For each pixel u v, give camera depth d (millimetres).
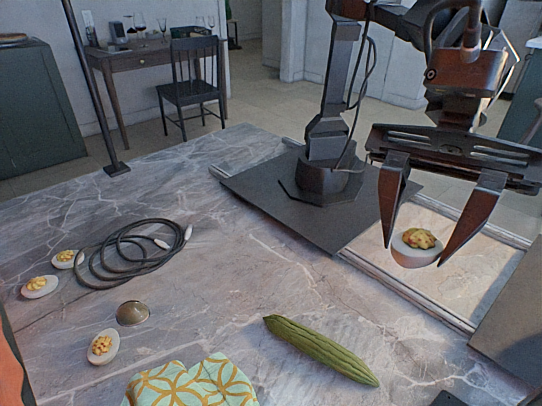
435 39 363
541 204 2200
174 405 417
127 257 678
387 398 463
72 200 857
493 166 282
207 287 624
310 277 644
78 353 518
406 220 788
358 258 657
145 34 2968
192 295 609
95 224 777
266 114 3547
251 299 601
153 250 706
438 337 539
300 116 3499
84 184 920
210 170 966
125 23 2898
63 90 2421
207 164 1013
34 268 664
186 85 2861
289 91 4202
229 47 6237
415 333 545
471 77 224
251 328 553
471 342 504
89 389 474
